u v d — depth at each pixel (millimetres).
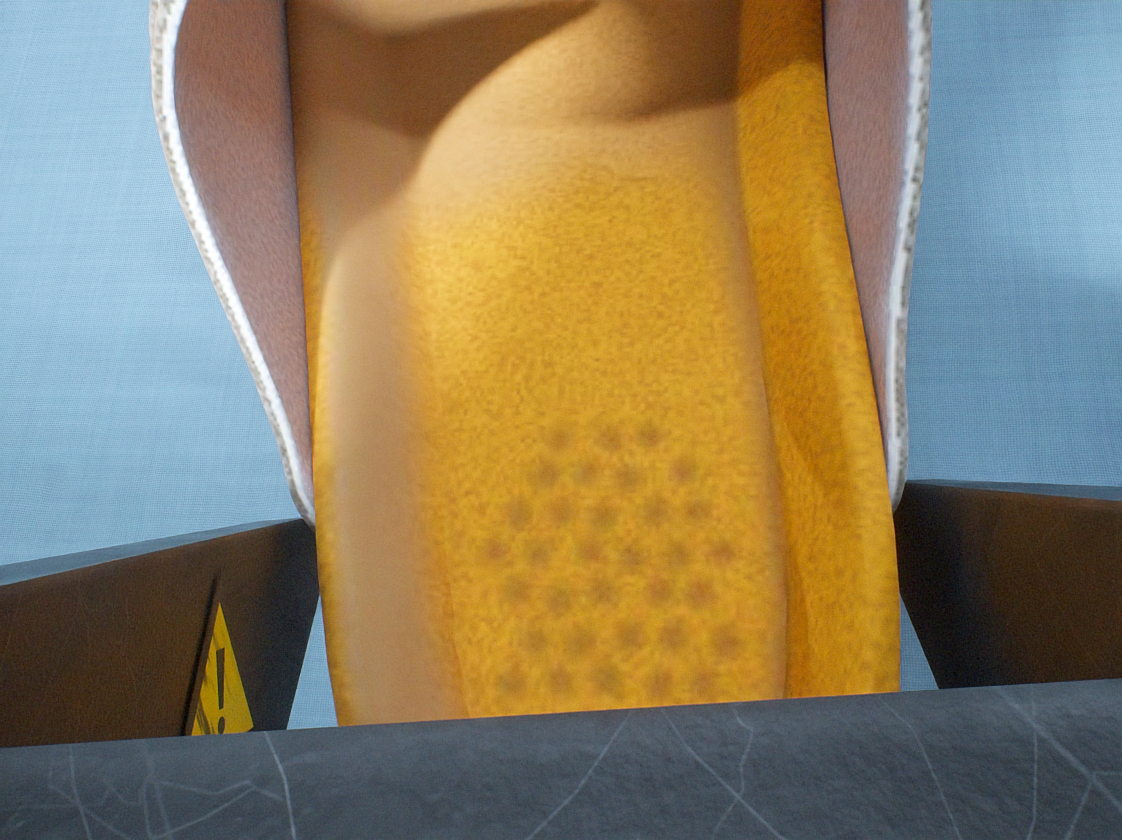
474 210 141
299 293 124
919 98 95
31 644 57
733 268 127
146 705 71
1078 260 148
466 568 119
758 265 125
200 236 104
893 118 101
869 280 108
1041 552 77
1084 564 71
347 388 116
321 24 150
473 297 134
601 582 118
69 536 158
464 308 134
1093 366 143
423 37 157
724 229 129
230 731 86
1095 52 160
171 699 76
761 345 123
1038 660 79
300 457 111
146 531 156
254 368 109
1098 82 158
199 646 81
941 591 100
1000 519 84
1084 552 70
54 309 173
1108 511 67
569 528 120
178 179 102
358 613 104
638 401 124
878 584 96
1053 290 147
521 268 135
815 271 113
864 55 112
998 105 159
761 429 120
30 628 57
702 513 119
